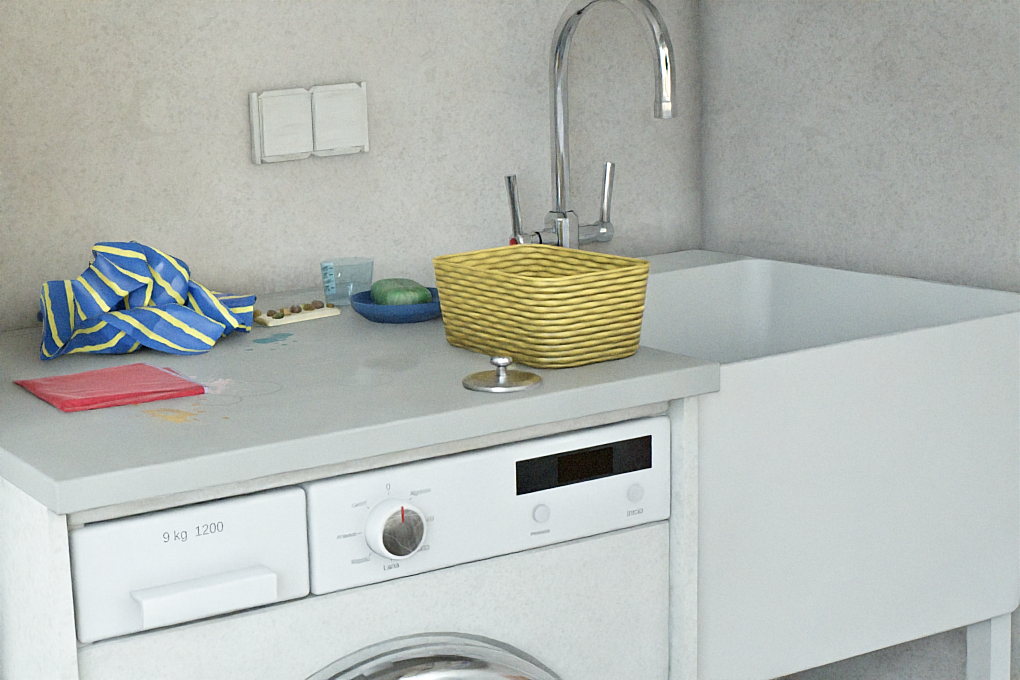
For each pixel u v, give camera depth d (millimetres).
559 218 2044
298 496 1387
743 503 1583
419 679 1409
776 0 2042
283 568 1392
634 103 2155
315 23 1979
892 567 1675
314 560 1404
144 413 1459
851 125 1960
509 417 1398
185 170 1950
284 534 1388
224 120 1957
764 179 2104
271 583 1360
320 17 1980
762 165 2104
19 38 1856
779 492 1597
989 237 1802
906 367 1622
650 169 2180
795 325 2045
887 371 1614
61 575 1311
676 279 2057
